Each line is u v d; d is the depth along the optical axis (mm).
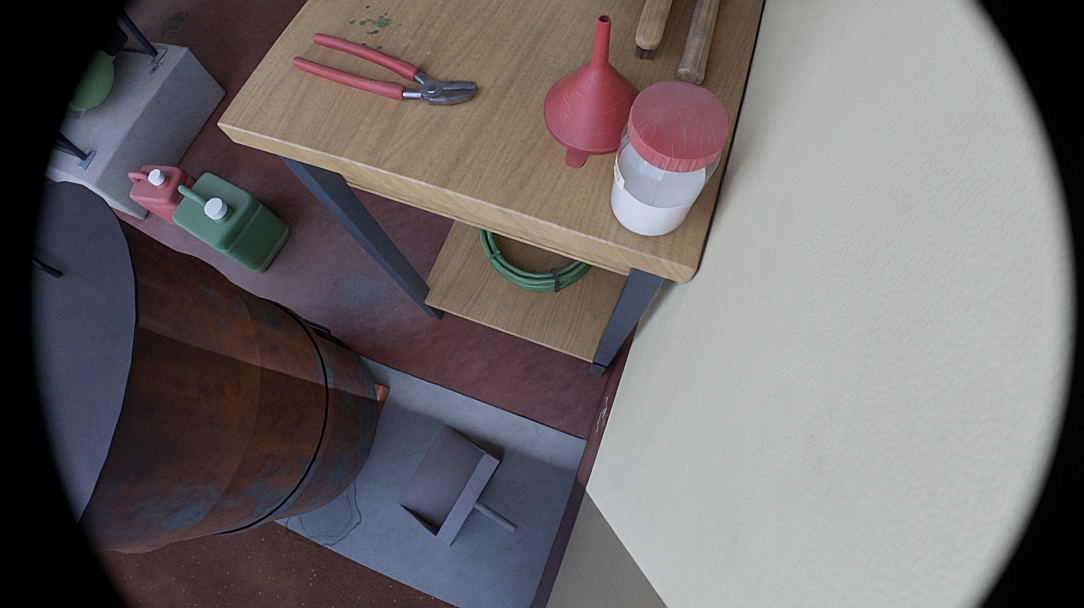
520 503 1219
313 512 1210
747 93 506
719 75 524
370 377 1241
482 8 560
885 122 159
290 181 1524
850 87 203
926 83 135
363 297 1394
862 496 110
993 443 75
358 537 1192
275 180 1526
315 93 522
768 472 168
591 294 1197
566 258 1228
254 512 804
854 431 124
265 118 513
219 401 610
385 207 1487
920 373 104
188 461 562
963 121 111
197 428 568
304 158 523
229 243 1237
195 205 1236
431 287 1206
